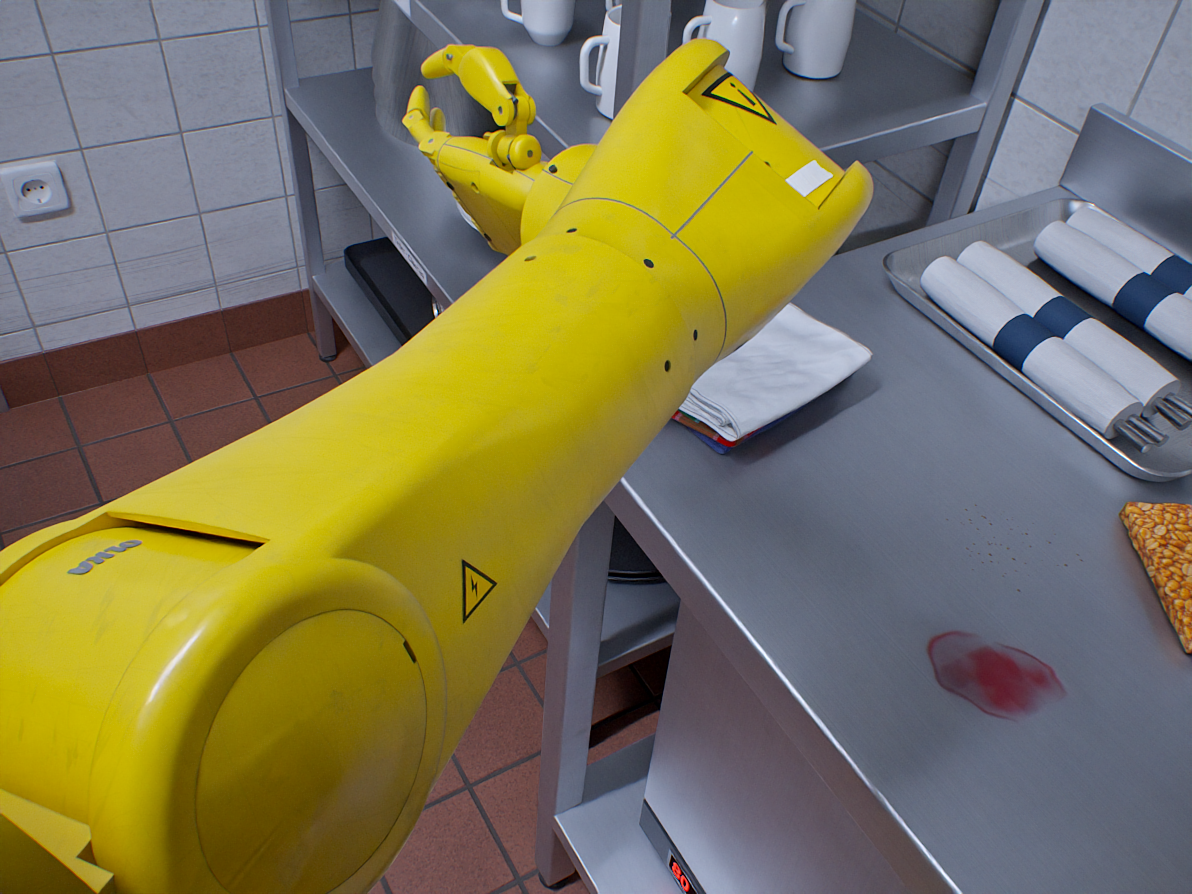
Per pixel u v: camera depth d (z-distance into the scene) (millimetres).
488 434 301
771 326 858
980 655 685
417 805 274
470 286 1445
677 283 376
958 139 1169
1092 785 628
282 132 1938
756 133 435
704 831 1133
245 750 230
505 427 307
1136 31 1011
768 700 687
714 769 1063
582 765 1257
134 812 215
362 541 258
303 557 245
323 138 1682
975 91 1132
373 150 1667
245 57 1827
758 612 698
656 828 1251
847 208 430
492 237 654
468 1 1218
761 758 969
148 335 2052
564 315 342
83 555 266
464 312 344
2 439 1958
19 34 1651
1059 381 834
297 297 2159
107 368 2055
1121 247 959
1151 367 834
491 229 641
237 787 230
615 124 420
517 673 1680
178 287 2026
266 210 2015
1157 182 1011
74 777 227
